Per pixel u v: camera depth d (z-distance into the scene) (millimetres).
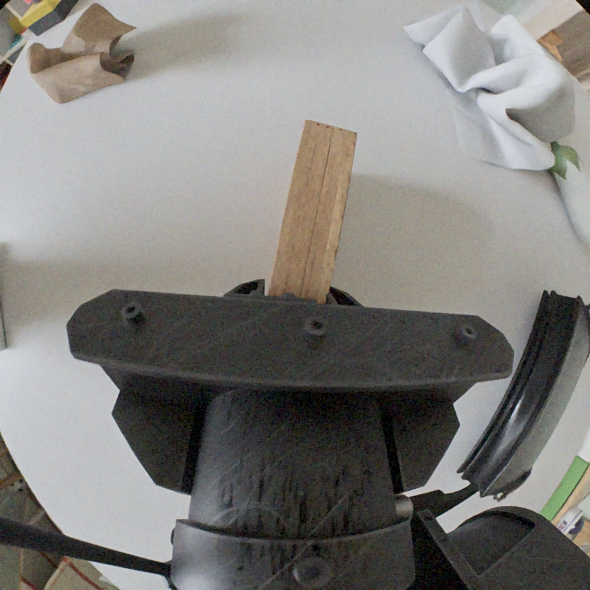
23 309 153
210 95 146
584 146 174
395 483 54
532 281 190
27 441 171
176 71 138
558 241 188
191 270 165
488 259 181
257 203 162
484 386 200
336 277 173
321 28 139
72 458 178
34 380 163
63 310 159
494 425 189
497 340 51
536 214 180
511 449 152
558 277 194
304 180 99
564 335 142
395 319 53
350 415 53
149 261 161
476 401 202
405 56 148
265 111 152
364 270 174
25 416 167
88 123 136
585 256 197
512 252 183
